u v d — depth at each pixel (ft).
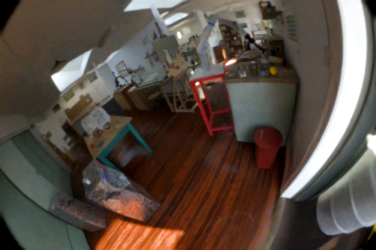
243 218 2.798
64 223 2.319
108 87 14.795
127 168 6.340
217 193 3.808
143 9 6.091
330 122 0.857
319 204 1.713
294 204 2.333
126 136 9.334
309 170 1.519
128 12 5.451
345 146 0.760
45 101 7.743
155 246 2.694
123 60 11.858
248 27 15.208
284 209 2.402
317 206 1.762
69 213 2.209
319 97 1.216
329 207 1.176
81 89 16.337
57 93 10.197
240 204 3.200
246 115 4.090
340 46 0.362
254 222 2.552
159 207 4.001
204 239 2.642
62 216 2.067
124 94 12.674
